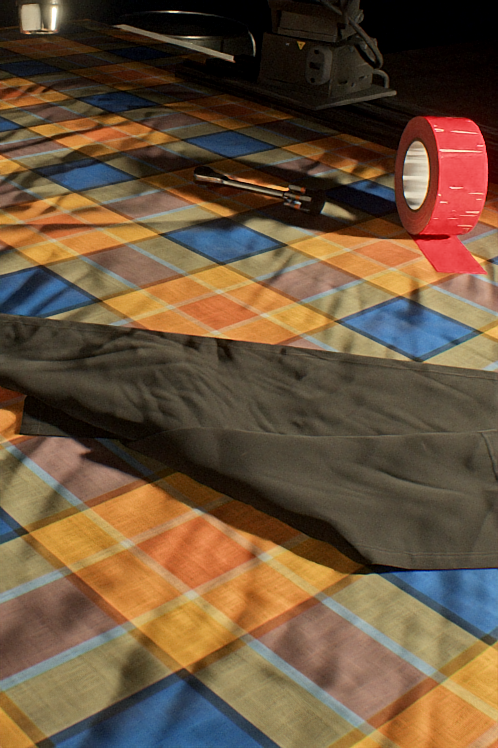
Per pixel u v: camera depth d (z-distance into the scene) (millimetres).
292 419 563
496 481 504
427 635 403
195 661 389
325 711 363
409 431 554
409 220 829
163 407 544
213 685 377
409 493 491
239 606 421
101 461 523
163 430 526
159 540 463
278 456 511
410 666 386
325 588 433
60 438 542
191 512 484
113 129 1071
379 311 696
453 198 770
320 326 674
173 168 963
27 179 920
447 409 576
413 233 818
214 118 1124
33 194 885
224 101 1191
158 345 623
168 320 676
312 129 1099
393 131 1041
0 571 438
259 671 384
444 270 763
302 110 1135
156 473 514
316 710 364
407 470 514
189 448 511
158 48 1439
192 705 366
